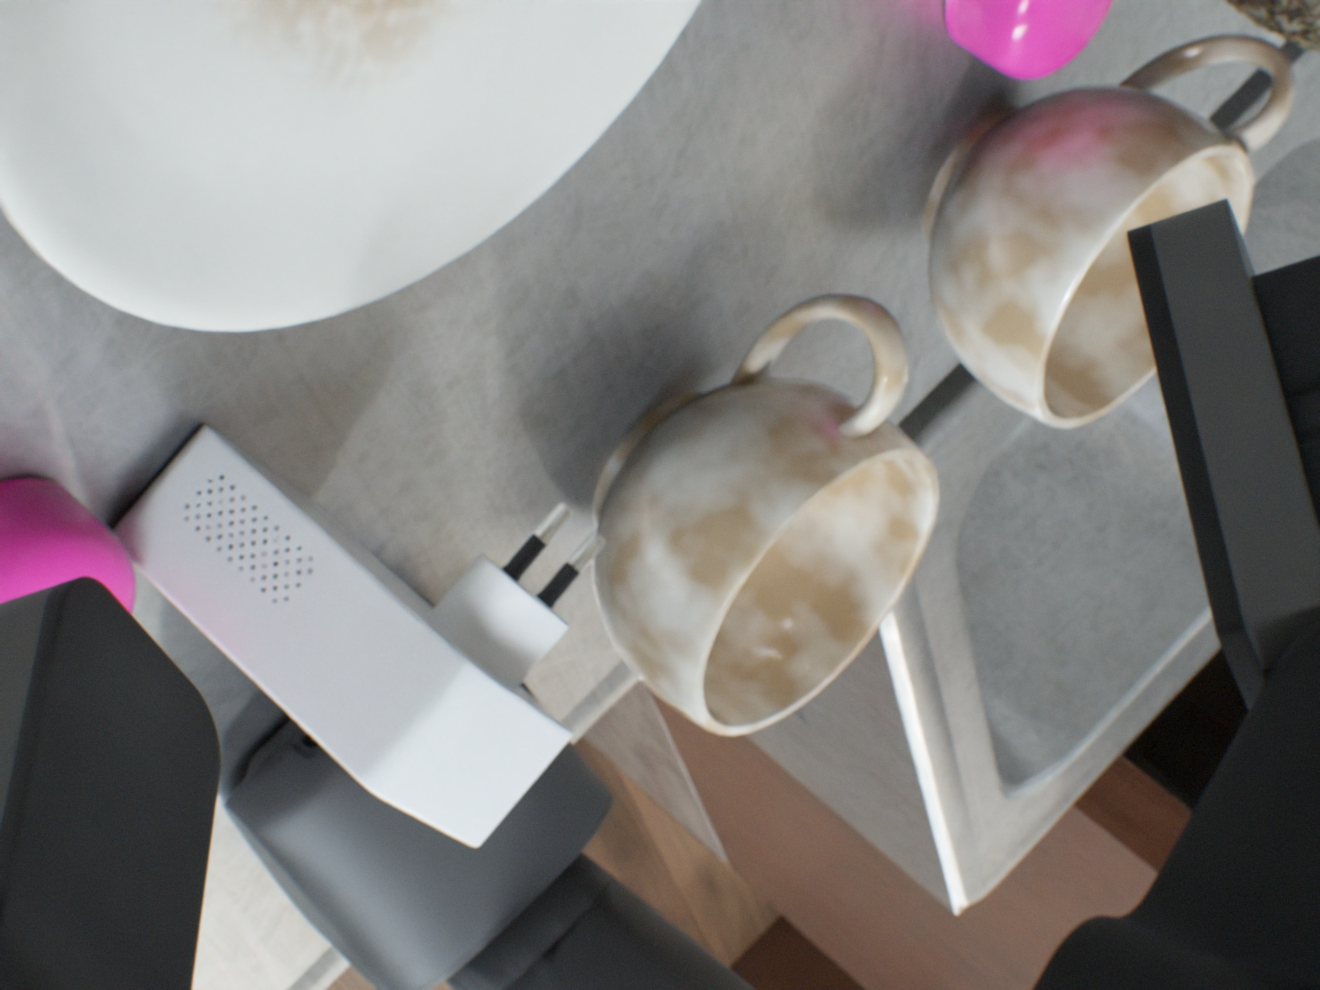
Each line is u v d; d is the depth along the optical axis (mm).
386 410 598
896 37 665
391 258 532
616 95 554
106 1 446
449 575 660
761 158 652
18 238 480
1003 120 712
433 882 632
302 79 494
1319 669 135
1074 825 1456
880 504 711
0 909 167
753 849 2322
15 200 443
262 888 683
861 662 991
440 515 640
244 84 483
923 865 1171
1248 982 120
